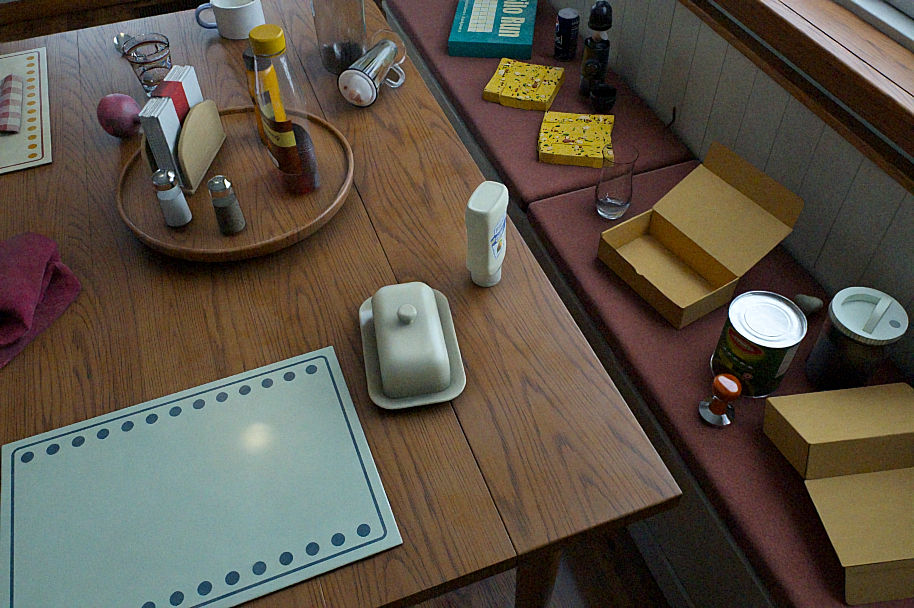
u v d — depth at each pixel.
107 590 0.781
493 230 0.976
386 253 1.112
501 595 1.536
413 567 0.796
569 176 1.705
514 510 0.836
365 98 1.334
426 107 1.361
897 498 1.111
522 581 1.165
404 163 1.253
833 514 1.096
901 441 1.121
